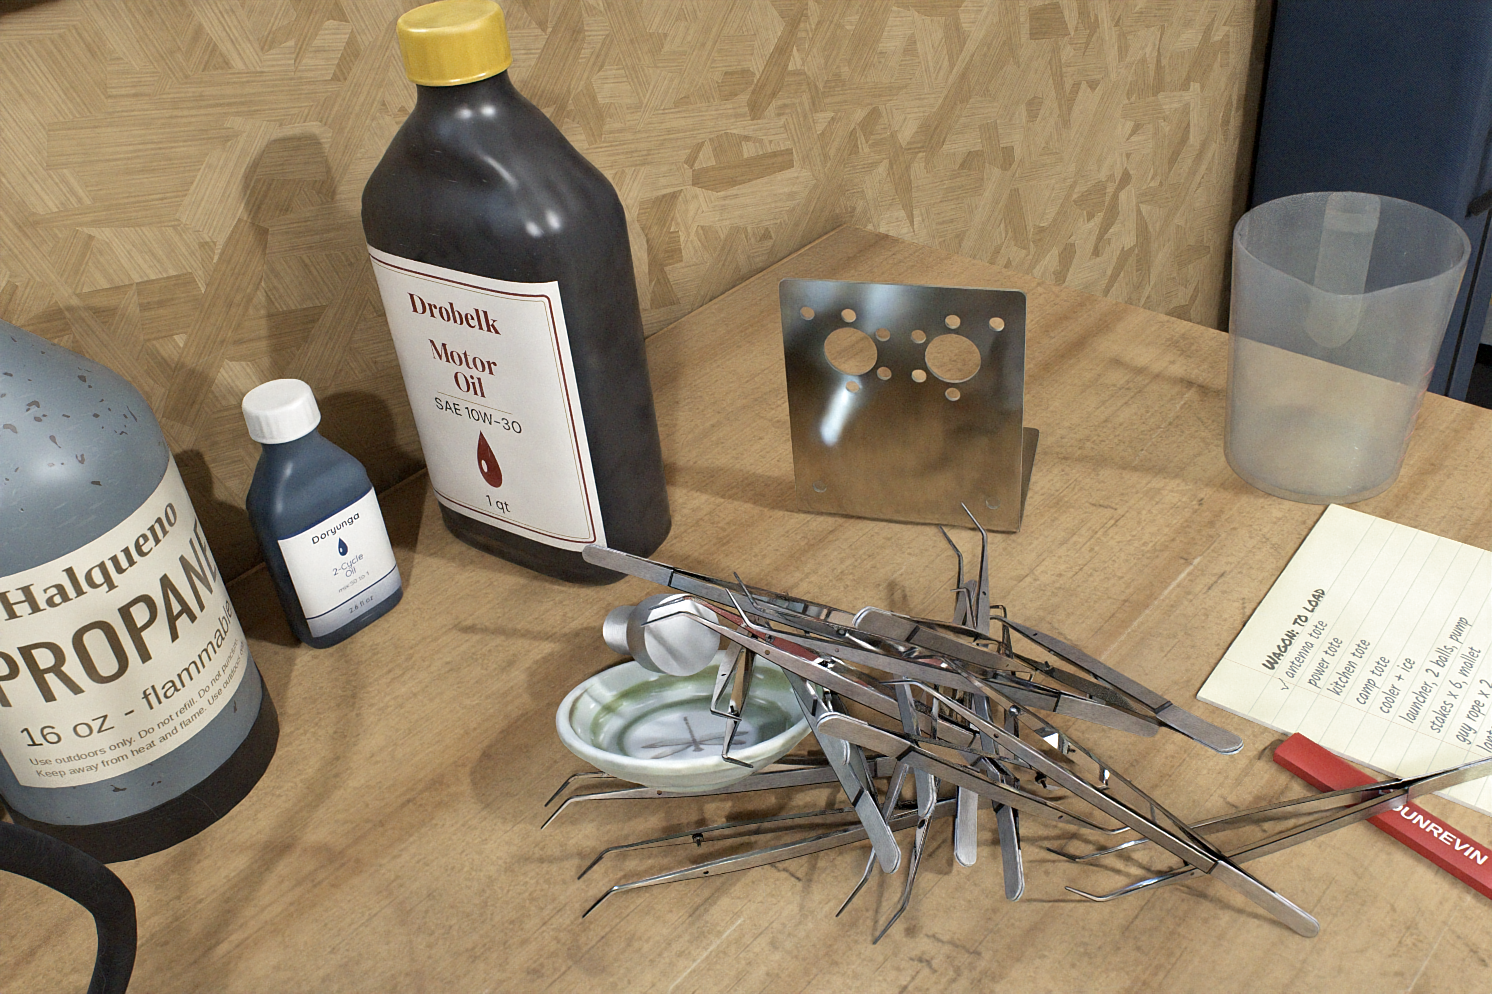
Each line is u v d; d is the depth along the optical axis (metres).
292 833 0.500
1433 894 0.435
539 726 0.533
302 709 0.553
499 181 0.501
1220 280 1.365
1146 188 1.178
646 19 0.700
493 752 0.524
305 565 0.555
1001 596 0.570
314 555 0.555
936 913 0.447
